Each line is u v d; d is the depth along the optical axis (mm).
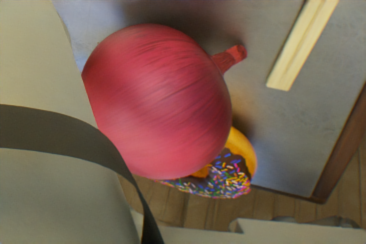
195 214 1237
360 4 175
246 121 276
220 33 220
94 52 216
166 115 181
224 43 225
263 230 61
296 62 209
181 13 219
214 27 218
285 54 208
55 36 62
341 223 385
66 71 56
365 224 1107
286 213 1179
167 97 182
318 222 397
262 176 328
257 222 62
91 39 269
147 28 207
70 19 260
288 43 201
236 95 258
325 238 60
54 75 54
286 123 261
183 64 187
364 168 1190
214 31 220
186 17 220
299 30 192
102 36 262
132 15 235
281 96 242
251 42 217
